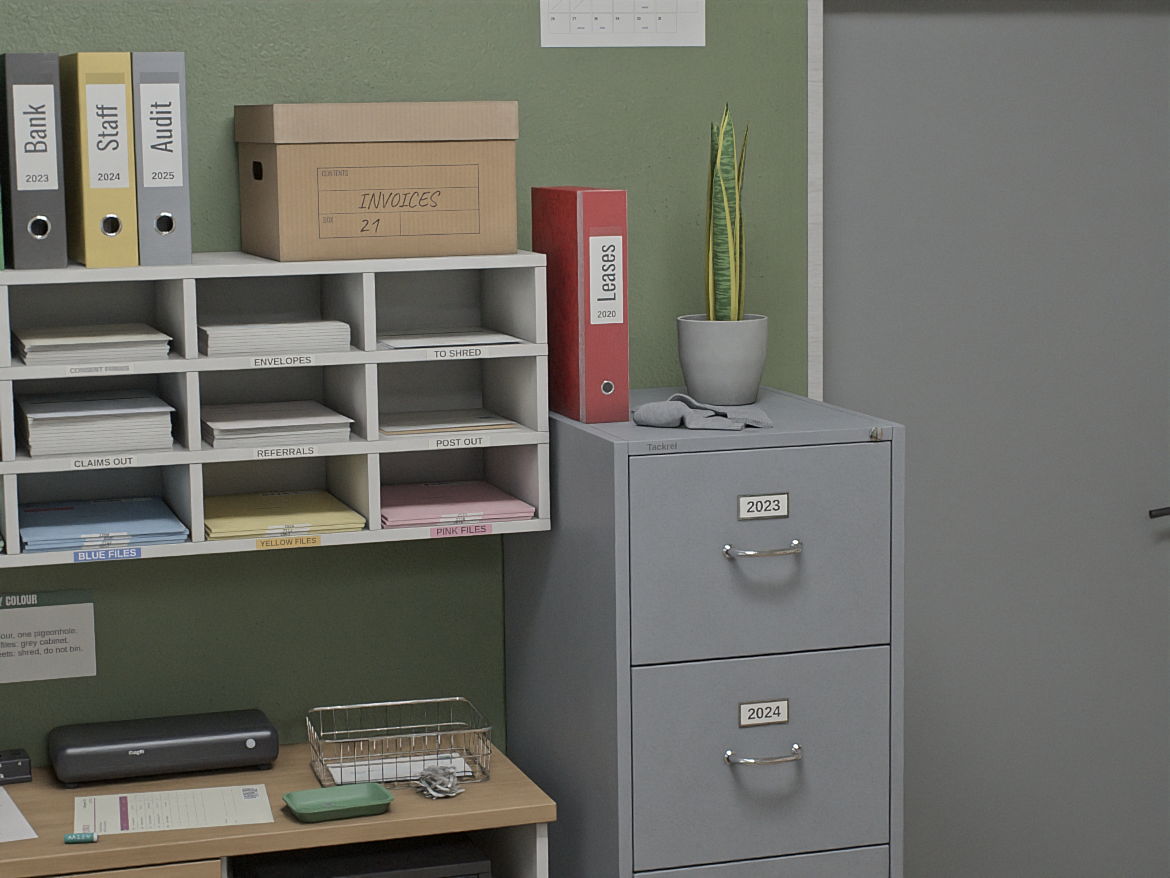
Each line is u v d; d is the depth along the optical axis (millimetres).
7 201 3616
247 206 3859
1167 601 4711
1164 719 4744
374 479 3721
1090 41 4504
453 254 3745
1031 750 4661
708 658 3616
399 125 3685
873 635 3694
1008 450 4562
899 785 3741
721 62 4171
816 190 4257
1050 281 4543
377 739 3778
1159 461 4665
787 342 4276
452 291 4067
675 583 3583
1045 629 4636
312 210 3661
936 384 4499
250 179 3822
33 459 3568
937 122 4431
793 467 3617
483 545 4152
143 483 3950
